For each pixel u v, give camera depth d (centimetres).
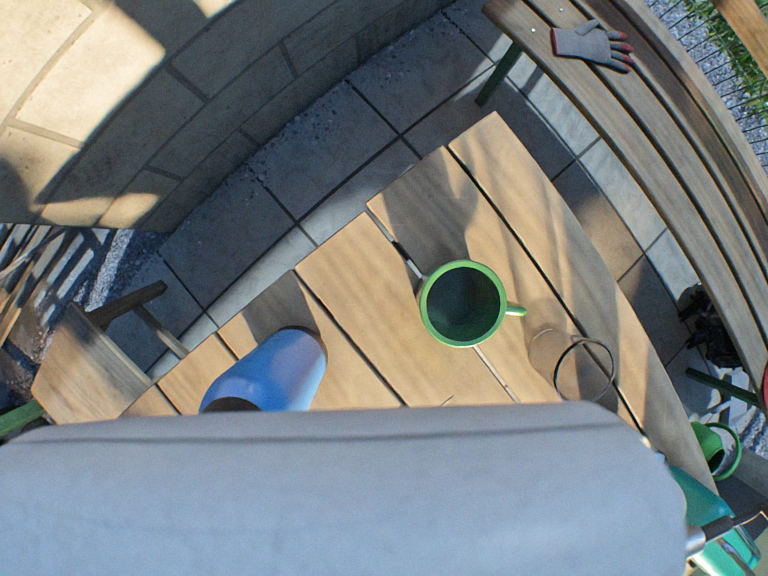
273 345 35.3
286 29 71.6
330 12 76.4
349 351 46.7
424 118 116.8
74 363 74.5
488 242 46.3
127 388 75.4
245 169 116.0
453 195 45.7
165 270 117.8
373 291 46.2
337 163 117.0
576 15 72.4
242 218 117.3
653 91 75.6
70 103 44.2
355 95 115.3
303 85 100.3
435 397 47.6
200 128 81.4
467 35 114.6
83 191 63.8
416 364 47.1
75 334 74.0
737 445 103.7
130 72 49.8
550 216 46.2
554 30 71.6
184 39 53.1
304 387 32.0
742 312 79.8
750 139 120.2
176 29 49.6
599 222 121.0
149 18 43.3
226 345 47.0
